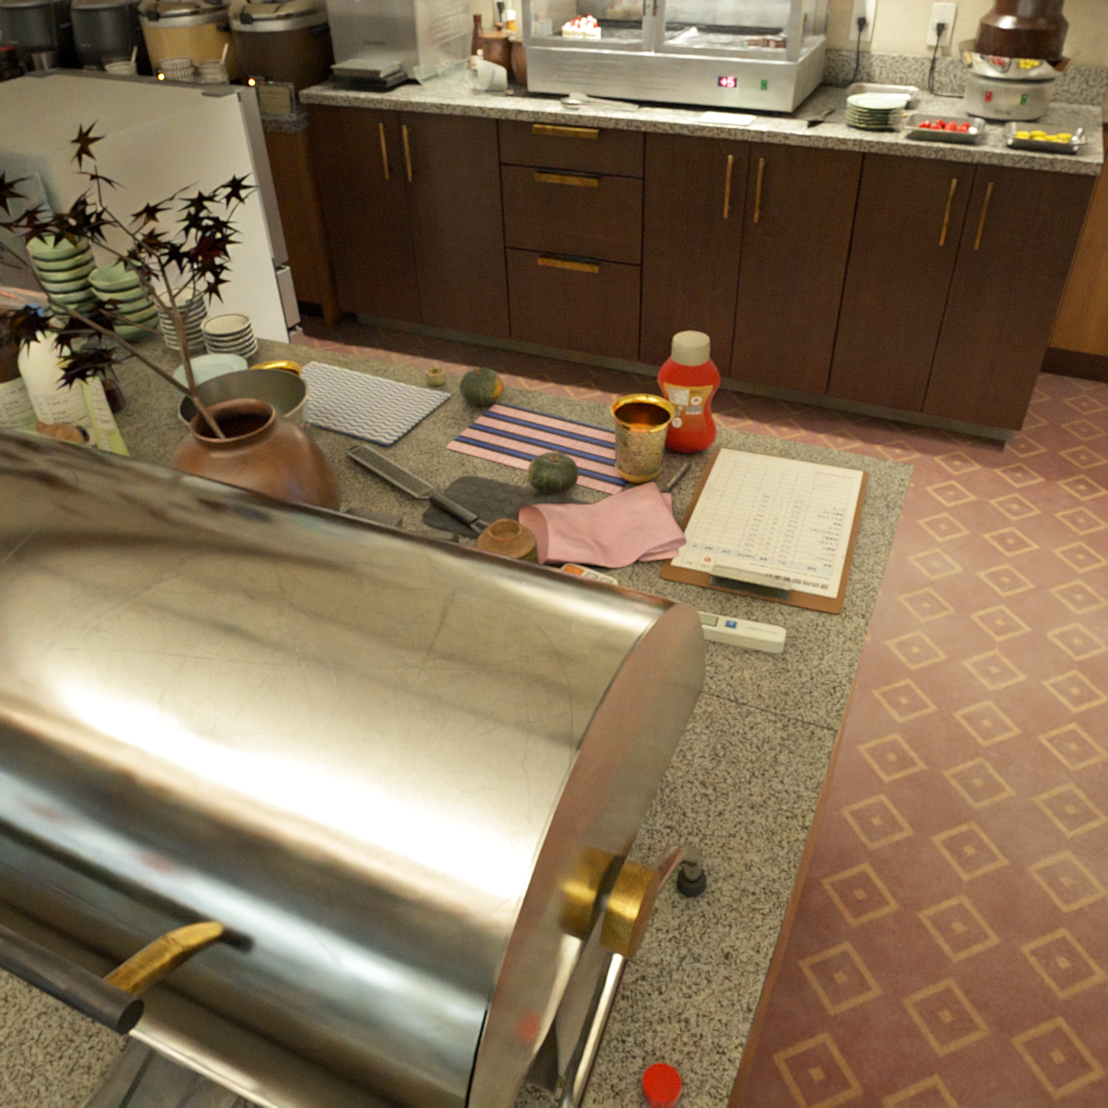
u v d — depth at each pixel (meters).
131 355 0.959
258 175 2.919
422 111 3.105
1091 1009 1.610
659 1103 0.718
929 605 2.437
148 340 1.833
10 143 2.415
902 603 2.446
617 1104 0.729
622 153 2.937
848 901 1.790
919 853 1.867
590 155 2.983
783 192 2.804
